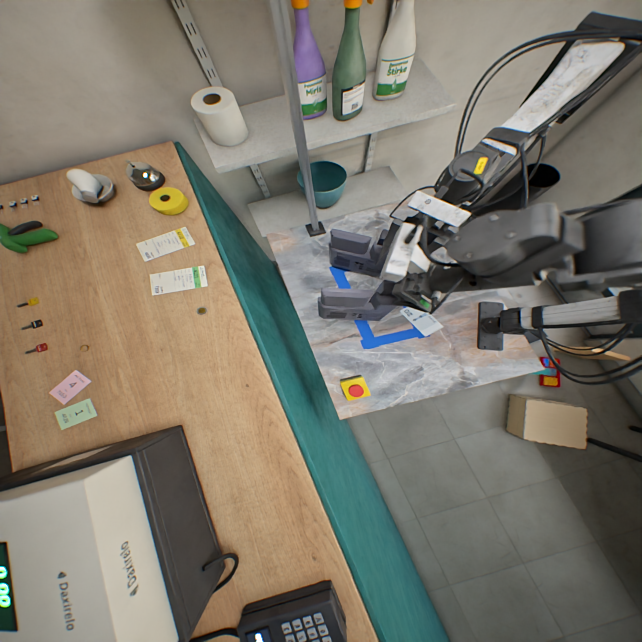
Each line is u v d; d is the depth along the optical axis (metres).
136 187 0.529
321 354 0.604
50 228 0.515
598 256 0.158
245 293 0.495
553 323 0.397
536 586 1.068
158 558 0.287
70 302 0.475
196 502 0.366
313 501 0.380
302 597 0.341
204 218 0.506
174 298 0.467
